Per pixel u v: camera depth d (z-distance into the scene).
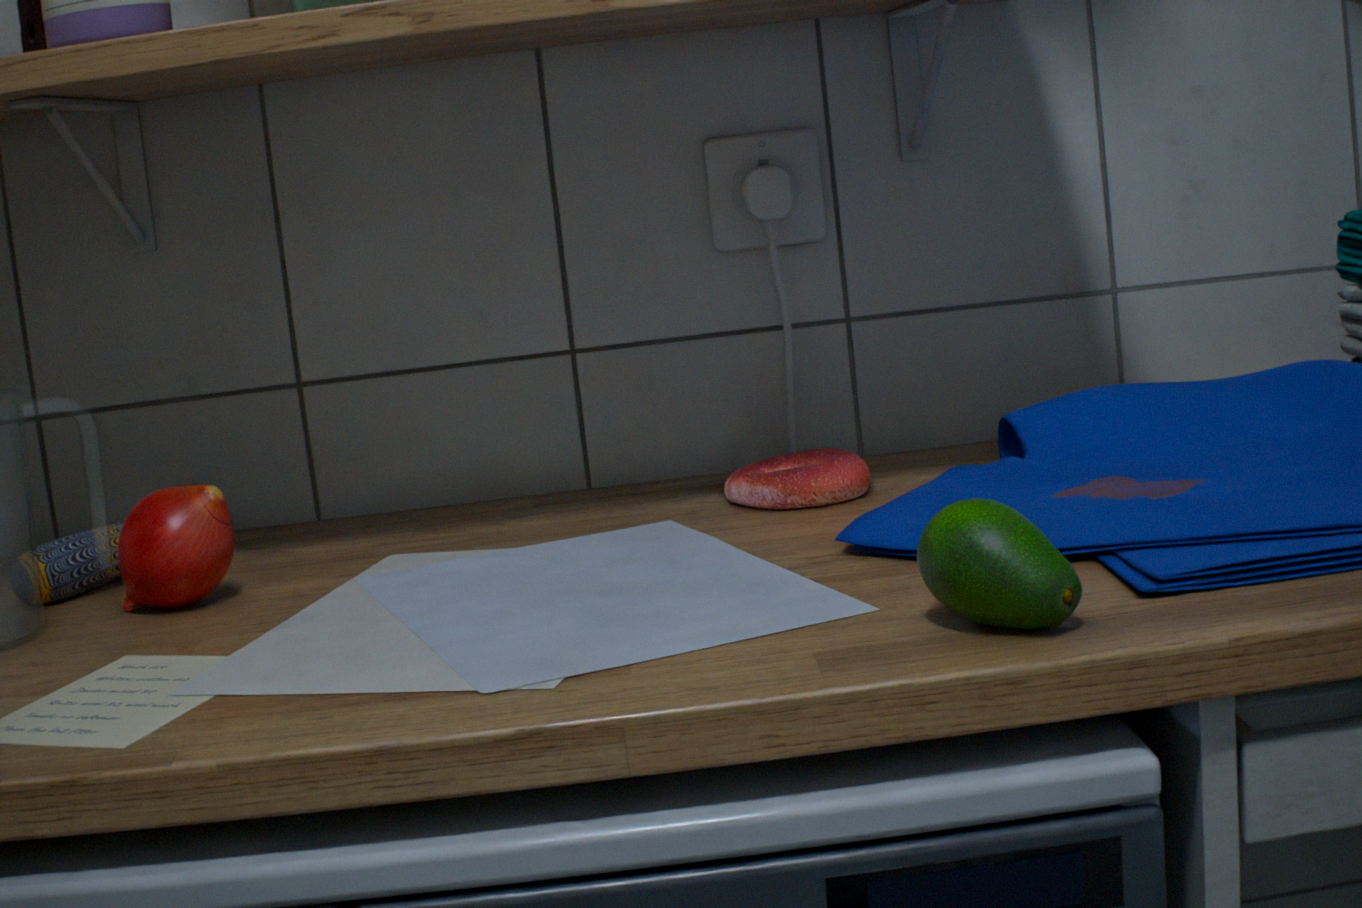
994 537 0.871
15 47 1.290
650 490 1.332
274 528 1.346
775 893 0.832
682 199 1.337
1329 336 1.381
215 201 1.318
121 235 1.318
